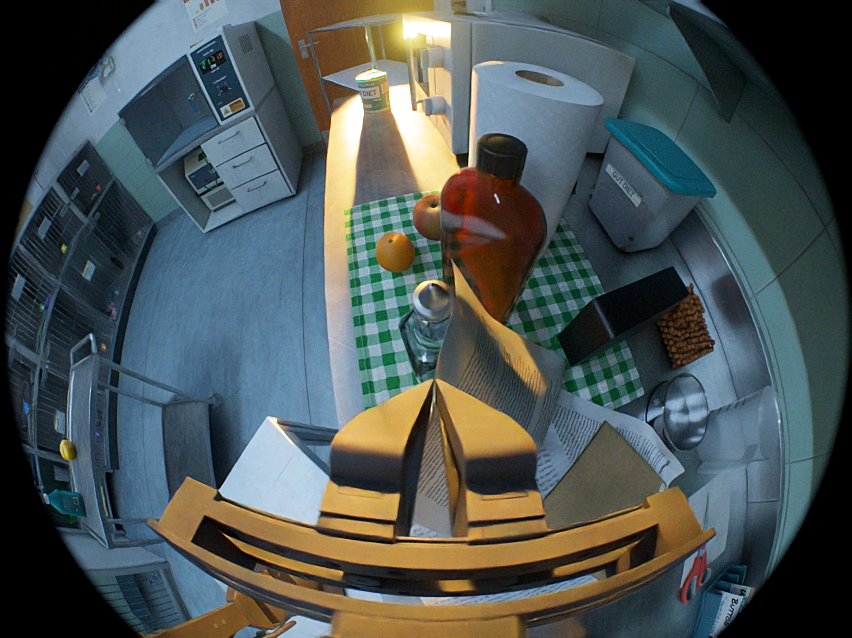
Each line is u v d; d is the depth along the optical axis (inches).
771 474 5.02
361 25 21.37
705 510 7.57
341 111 23.52
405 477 3.80
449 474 3.84
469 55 10.45
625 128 9.61
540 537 1.98
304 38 37.70
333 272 14.61
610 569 2.07
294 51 40.32
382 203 16.42
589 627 6.09
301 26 33.91
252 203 64.84
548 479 10.00
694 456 9.19
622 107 14.32
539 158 7.97
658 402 9.80
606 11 7.93
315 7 29.78
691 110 8.06
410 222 15.61
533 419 9.27
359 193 17.07
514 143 5.63
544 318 12.80
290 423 21.51
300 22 32.64
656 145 9.18
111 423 41.55
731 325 10.36
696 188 7.95
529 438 2.72
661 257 14.15
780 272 5.81
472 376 7.52
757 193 5.99
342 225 15.96
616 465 9.70
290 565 2.19
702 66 3.33
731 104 4.29
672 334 11.24
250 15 25.98
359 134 20.63
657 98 10.32
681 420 10.15
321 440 27.04
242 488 16.35
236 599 7.13
